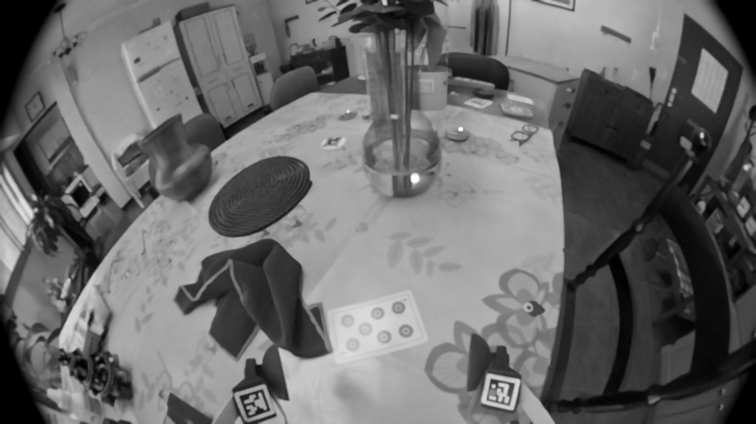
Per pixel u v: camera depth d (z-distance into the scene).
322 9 0.211
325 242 0.296
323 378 0.182
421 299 0.234
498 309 0.214
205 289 0.222
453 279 0.246
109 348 0.156
